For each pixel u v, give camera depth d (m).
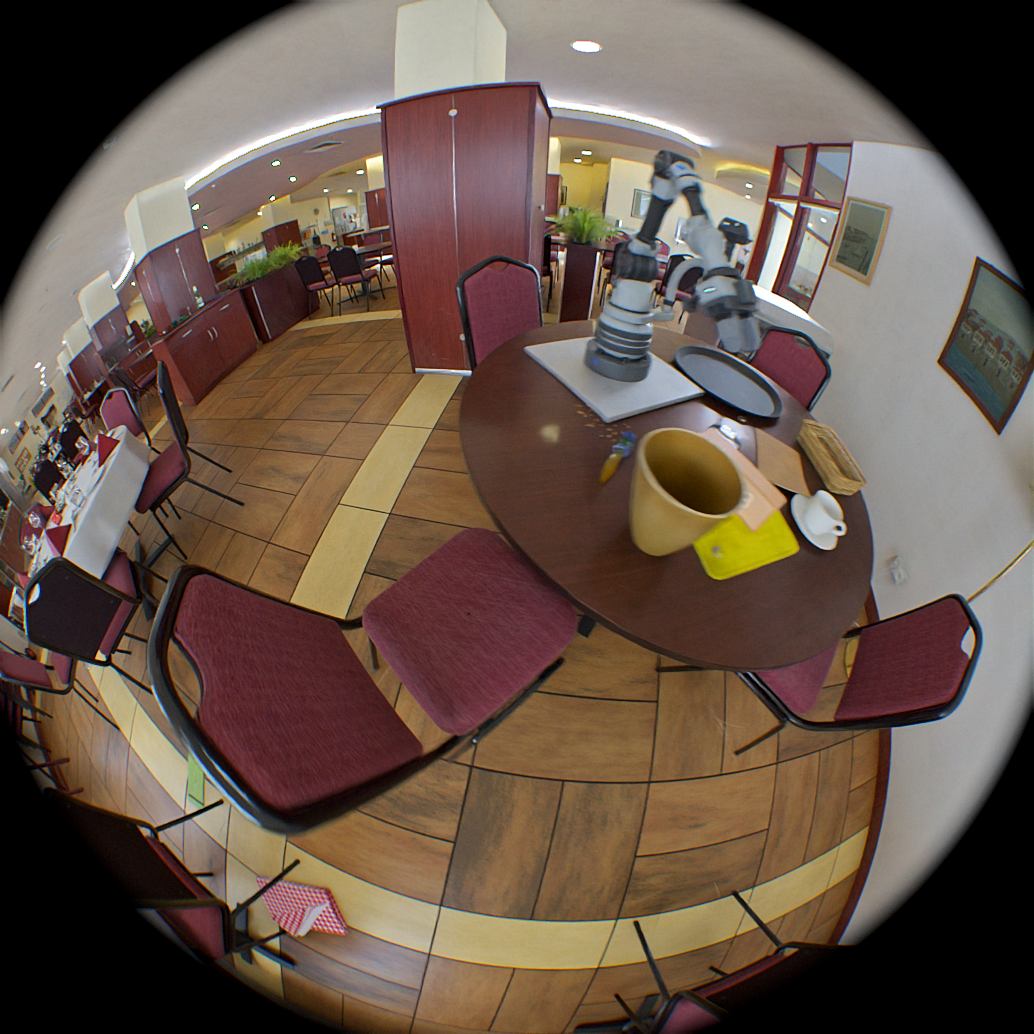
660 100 1.040
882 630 0.448
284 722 0.247
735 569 0.433
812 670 0.539
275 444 1.701
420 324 1.829
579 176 5.823
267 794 0.152
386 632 0.636
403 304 1.708
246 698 0.223
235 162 1.032
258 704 0.233
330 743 0.284
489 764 0.816
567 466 0.558
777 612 0.388
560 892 0.506
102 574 0.505
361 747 0.326
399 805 0.698
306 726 0.273
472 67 0.448
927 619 0.293
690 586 0.422
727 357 0.900
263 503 1.412
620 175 4.420
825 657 0.554
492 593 0.698
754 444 0.634
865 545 0.458
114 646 0.477
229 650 0.252
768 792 0.634
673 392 0.705
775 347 1.000
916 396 0.697
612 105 1.436
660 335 0.987
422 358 2.047
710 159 2.319
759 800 0.623
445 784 0.763
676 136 1.754
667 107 1.146
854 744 0.625
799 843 0.414
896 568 0.850
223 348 2.249
